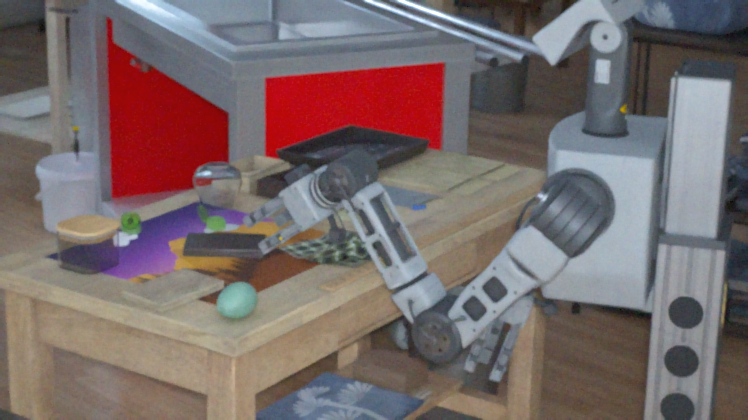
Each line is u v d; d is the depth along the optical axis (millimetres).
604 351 4494
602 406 4133
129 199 5188
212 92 4205
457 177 3429
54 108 5625
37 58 8089
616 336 4605
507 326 4662
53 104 5623
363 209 2643
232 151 4005
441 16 4848
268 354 2689
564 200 2423
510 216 3269
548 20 9422
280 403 3572
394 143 3683
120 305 2669
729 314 4525
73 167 5393
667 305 2615
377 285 2872
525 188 3363
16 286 2805
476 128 6904
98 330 2786
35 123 5883
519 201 3295
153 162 5225
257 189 3287
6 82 7556
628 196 2515
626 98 2606
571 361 4418
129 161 5186
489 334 3064
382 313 2984
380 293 2964
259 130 3984
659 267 2602
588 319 4731
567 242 2432
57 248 2942
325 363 4367
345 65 4031
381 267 2669
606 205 2495
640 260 2540
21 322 2867
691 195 2566
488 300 2558
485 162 3550
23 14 8926
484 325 2581
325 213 2717
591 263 2565
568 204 2423
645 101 4919
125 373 4271
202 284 2727
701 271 2583
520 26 7647
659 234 2586
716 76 2511
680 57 8464
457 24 4765
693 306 2604
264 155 4010
